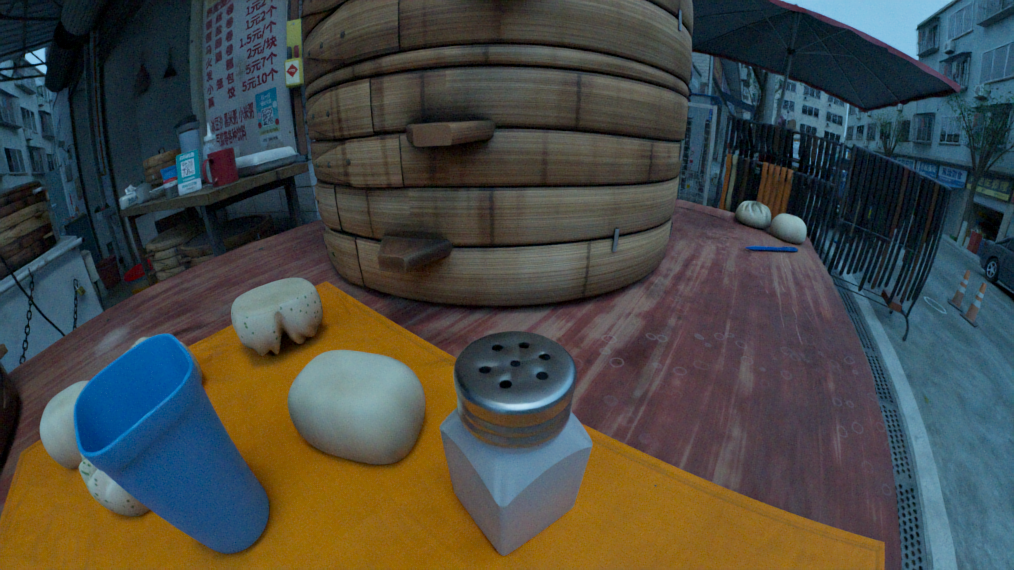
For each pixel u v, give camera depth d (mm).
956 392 778
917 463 592
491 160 243
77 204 2336
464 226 272
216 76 899
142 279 1219
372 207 284
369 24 197
